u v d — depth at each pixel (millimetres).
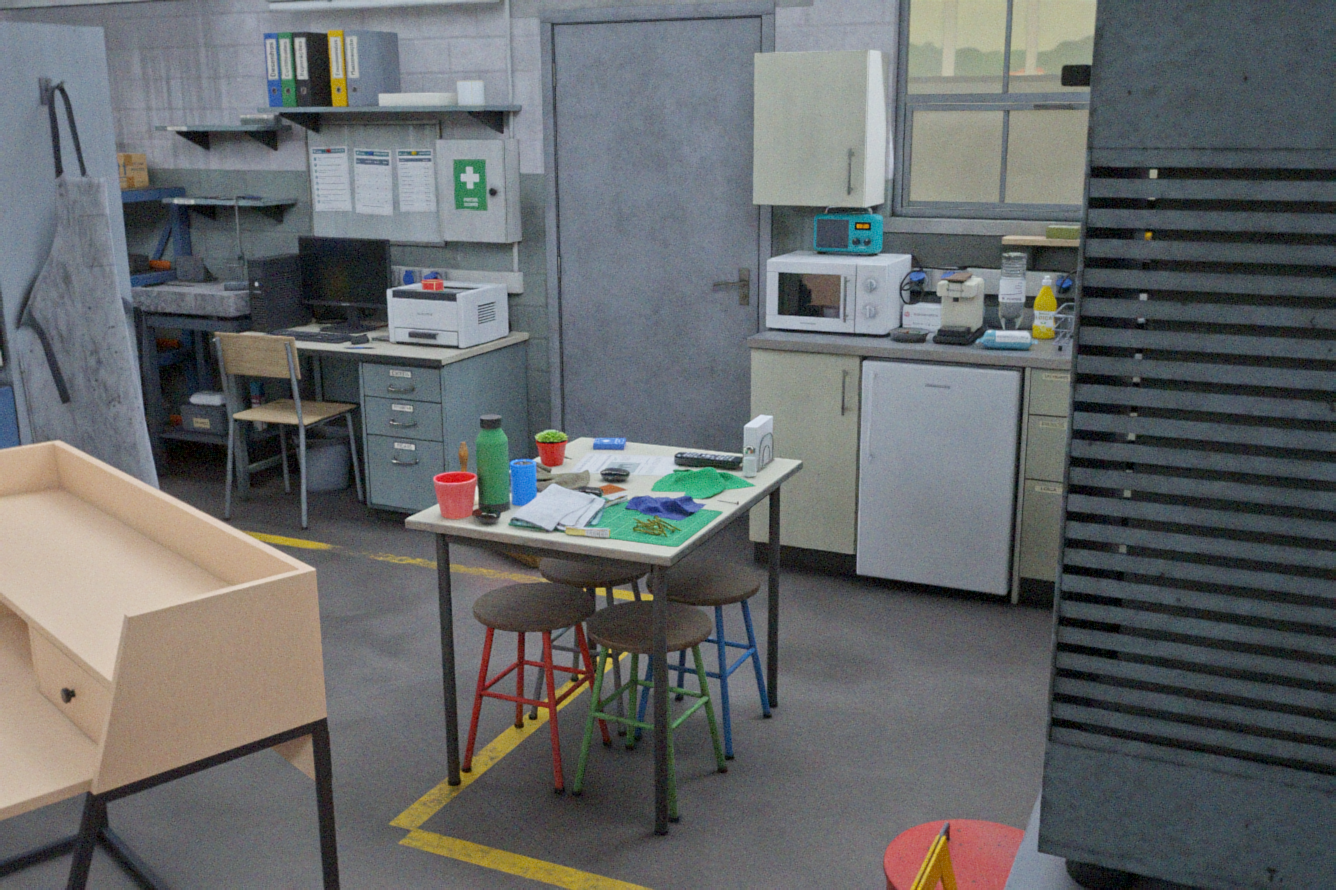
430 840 3200
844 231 5022
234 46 6275
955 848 2369
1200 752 852
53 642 2146
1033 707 3890
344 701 3962
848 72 4806
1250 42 747
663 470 3672
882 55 4928
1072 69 875
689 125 5409
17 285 3555
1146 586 841
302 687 2157
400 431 5537
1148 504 829
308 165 6228
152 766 2004
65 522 2729
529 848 3163
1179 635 858
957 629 4478
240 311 6037
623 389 5815
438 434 5459
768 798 3385
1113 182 795
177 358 6631
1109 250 805
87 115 3709
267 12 6152
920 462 4690
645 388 5768
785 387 4885
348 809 3346
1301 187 754
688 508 3311
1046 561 4622
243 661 2077
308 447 6041
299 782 3483
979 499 4630
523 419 5994
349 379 6346
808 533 4979
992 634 4433
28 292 3588
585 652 3578
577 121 5616
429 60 5848
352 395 6360
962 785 3444
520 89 5693
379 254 5862
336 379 6379
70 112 3598
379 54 5771
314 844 3187
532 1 5571
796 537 5004
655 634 3091
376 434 5608
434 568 5115
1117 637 856
